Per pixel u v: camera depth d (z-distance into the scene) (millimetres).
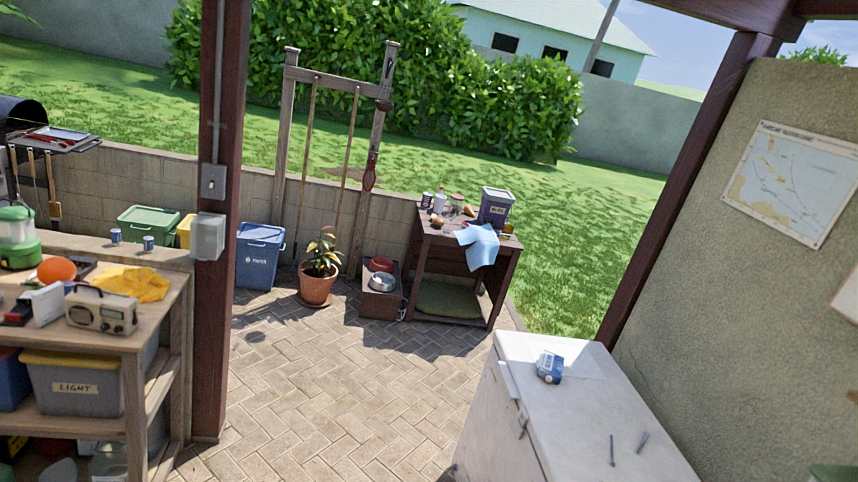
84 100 6436
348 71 8468
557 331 3790
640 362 2020
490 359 2046
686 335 1791
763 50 1686
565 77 9520
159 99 7425
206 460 2104
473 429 2118
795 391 1361
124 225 2995
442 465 2369
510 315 3880
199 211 1668
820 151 1391
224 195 1654
